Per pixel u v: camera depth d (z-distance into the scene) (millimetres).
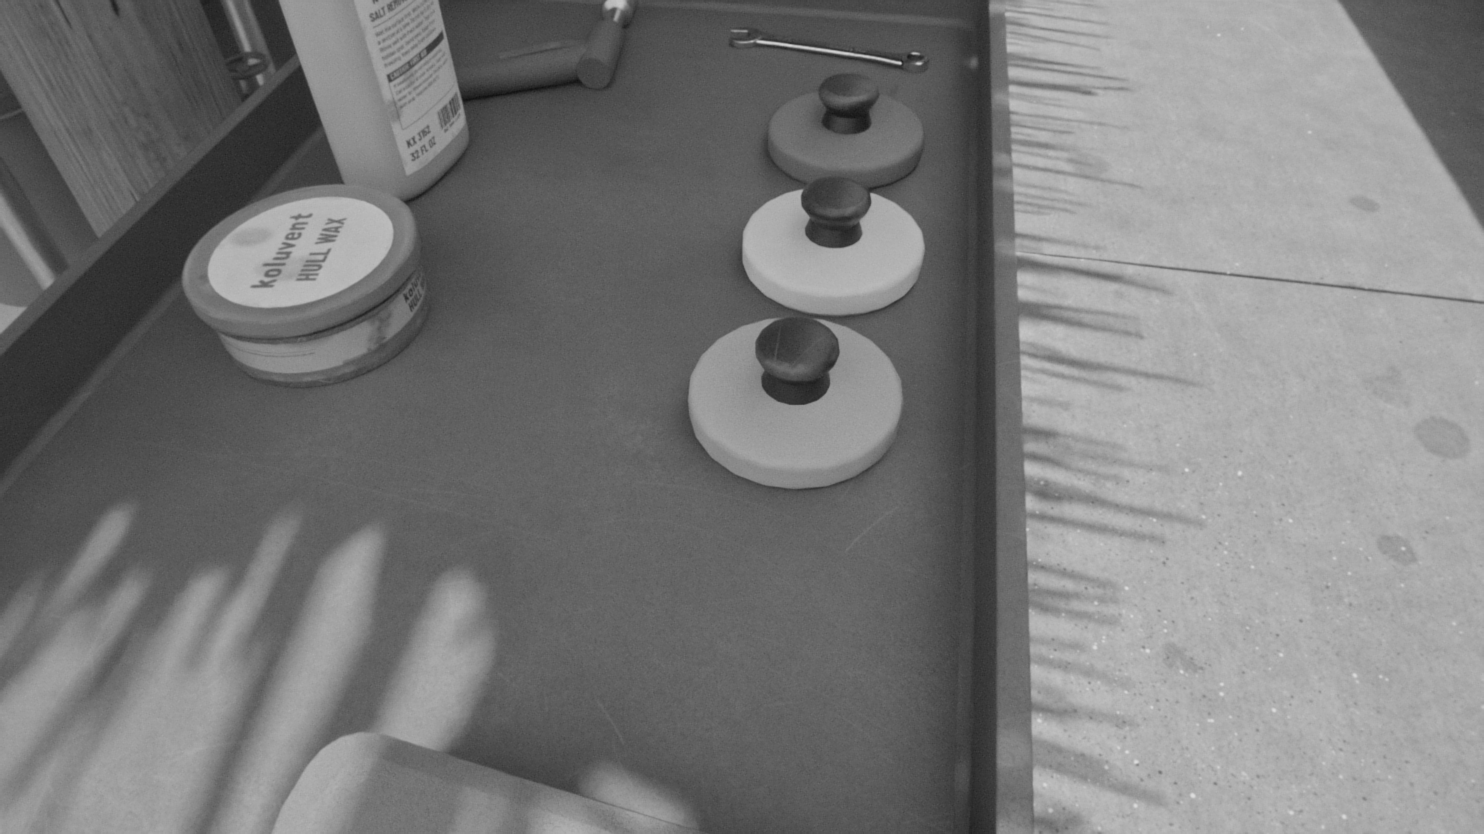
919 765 360
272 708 380
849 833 343
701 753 365
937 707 376
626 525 442
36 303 482
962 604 409
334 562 429
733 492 454
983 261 542
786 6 820
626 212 616
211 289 488
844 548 431
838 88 620
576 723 374
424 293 539
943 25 801
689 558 428
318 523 445
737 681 386
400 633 404
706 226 604
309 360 493
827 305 532
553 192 634
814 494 452
